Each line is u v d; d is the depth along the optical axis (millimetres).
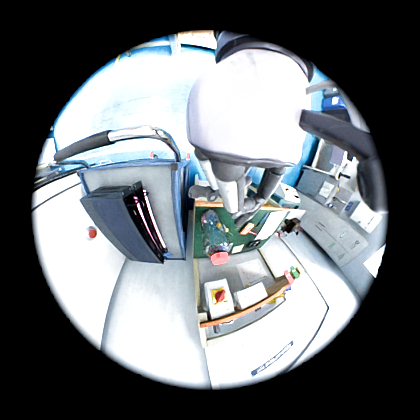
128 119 435
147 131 82
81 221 158
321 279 422
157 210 310
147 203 270
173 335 188
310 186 1045
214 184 85
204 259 663
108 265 280
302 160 1076
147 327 181
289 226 740
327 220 737
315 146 872
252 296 261
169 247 481
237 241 581
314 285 399
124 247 259
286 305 304
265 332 201
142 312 245
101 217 155
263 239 685
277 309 298
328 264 568
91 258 180
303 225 1202
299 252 838
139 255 310
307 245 964
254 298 252
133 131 74
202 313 197
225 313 203
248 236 572
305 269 584
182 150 823
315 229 944
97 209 138
